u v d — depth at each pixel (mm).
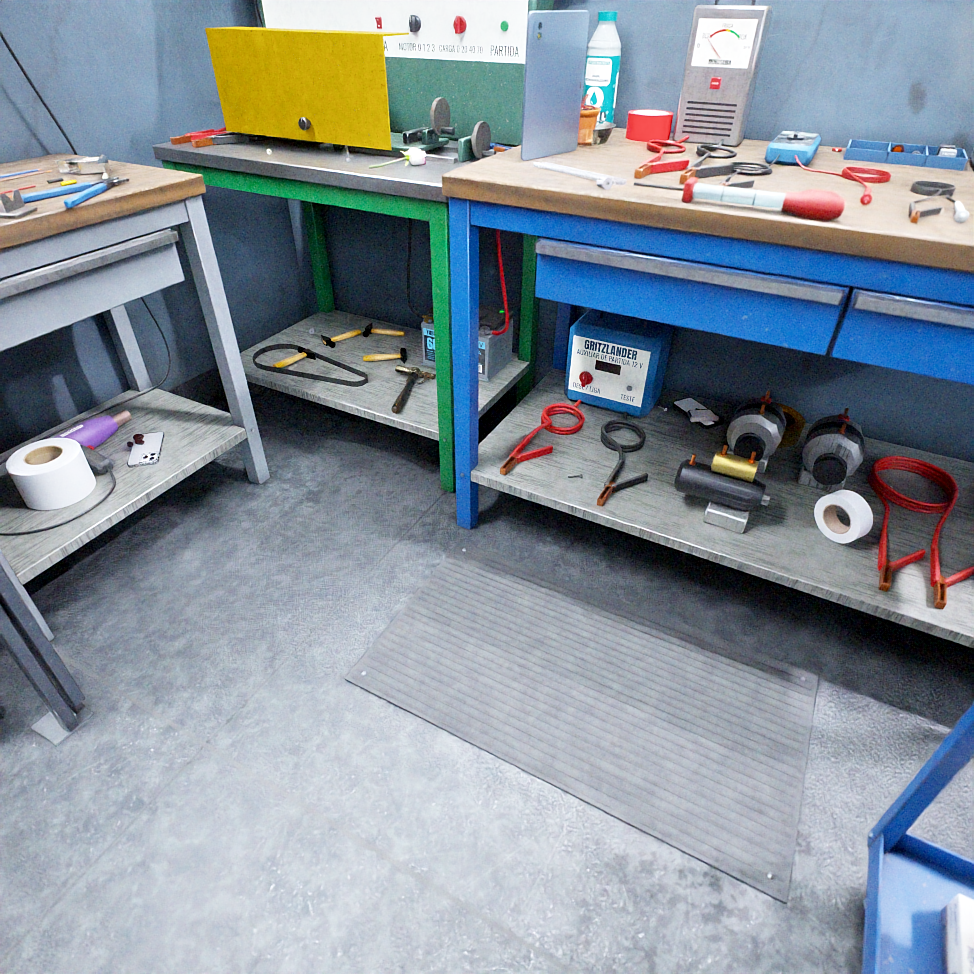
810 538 1443
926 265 937
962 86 1328
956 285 944
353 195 1503
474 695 1338
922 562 1384
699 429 1804
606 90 1556
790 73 1451
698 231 1059
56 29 1538
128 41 1690
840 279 1012
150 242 1358
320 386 1988
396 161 1496
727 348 1854
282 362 2066
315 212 2233
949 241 909
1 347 1185
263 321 2400
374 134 1501
